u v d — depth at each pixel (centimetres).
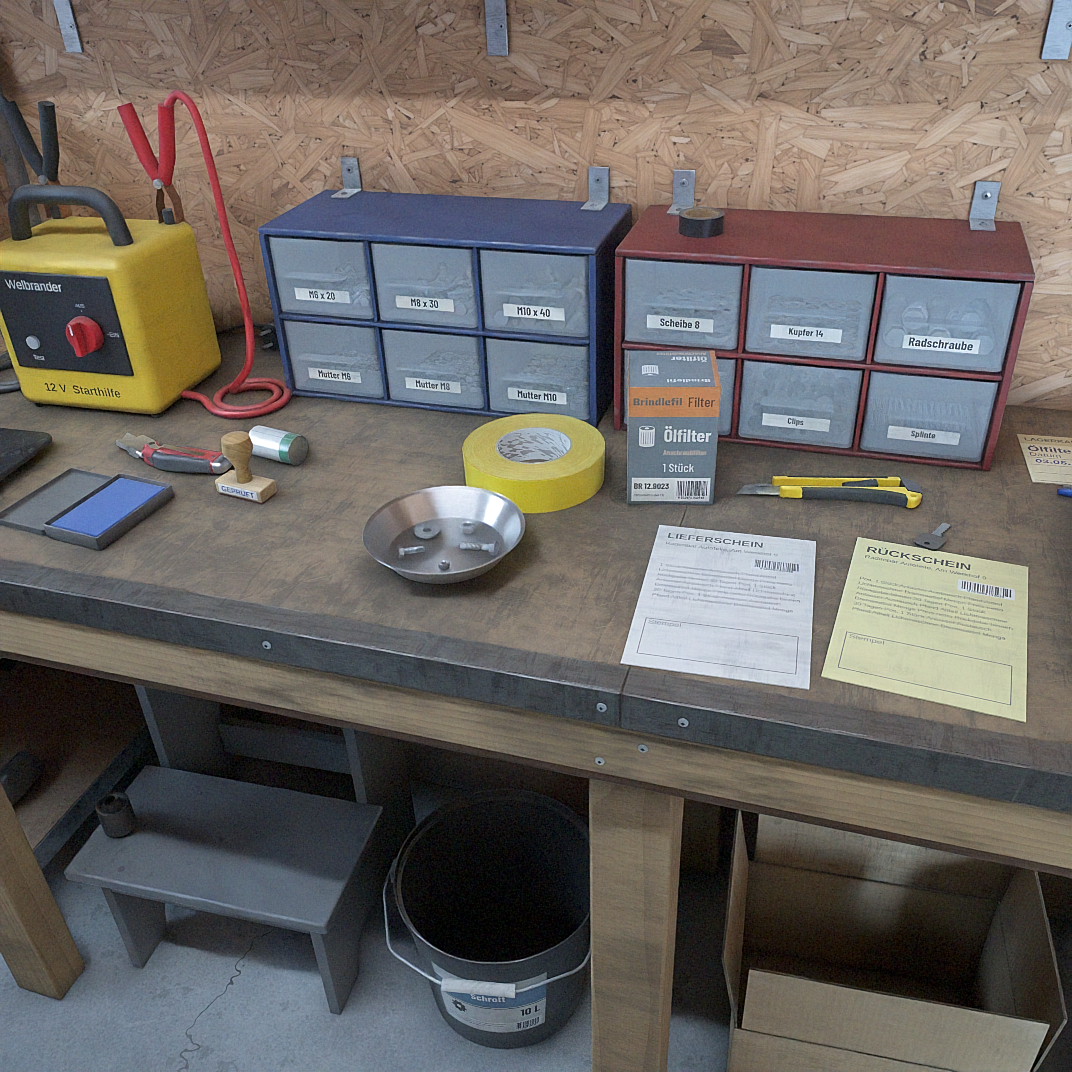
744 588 89.9
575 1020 147.3
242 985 153.9
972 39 100.2
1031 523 97.0
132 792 154.2
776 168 112.0
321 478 109.4
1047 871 77.5
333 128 125.1
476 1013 138.0
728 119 110.8
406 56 117.7
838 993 115.4
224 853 143.8
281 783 188.1
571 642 84.6
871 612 86.3
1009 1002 127.9
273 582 93.5
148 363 118.8
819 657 81.9
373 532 94.5
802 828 138.7
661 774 83.1
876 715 75.9
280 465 112.2
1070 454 107.5
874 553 93.6
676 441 98.3
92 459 115.1
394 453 113.6
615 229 113.0
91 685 195.1
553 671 81.5
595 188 118.8
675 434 97.9
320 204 123.4
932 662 80.7
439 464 111.1
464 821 152.2
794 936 151.5
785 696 78.0
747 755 79.2
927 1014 113.8
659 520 99.9
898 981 150.0
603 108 114.2
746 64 107.4
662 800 90.5
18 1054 146.1
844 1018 117.9
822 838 138.9
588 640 84.8
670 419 97.0
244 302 122.0
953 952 145.2
